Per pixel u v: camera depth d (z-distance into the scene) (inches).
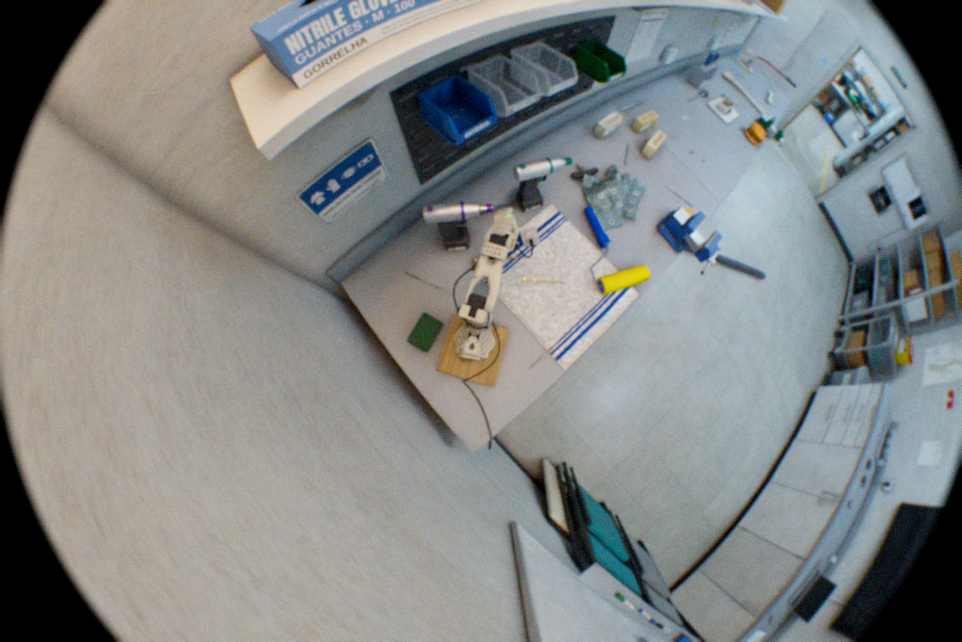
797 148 86.89
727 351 67.35
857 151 61.45
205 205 13.12
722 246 73.34
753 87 44.68
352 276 33.32
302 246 24.43
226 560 4.00
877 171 35.69
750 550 41.66
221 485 5.88
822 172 85.35
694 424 63.83
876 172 36.53
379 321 32.33
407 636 6.43
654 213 35.07
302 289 25.47
